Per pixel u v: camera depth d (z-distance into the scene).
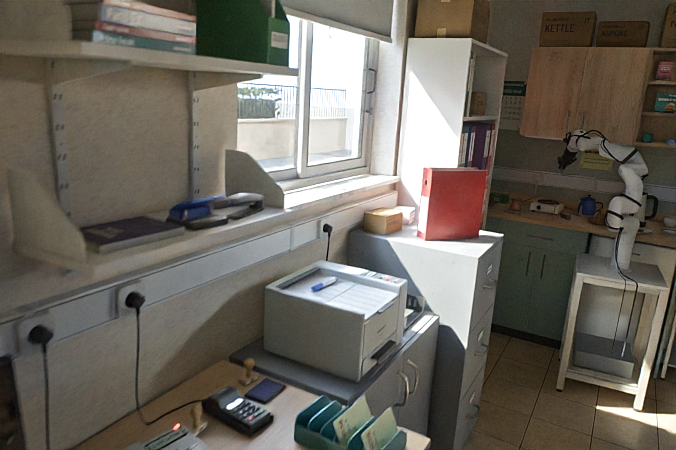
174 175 1.426
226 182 1.582
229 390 1.456
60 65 1.059
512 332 3.733
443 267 2.181
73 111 1.140
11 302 1.093
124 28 0.959
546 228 3.420
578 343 3.133
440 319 2.232
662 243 3.087
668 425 2.793
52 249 0.999
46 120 1.092
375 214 2.351
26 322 1.069
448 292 2.191
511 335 3.741
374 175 2.742
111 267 0.973
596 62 3.356
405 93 2.649
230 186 1.577
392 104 2.674
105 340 1.319
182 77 1.392
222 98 1.538
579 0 3.598
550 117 3.552
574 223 3.375
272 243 1.820
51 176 1.122
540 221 3.410
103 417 1.355
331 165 2.464
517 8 3.802
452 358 2.238
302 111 2.185
